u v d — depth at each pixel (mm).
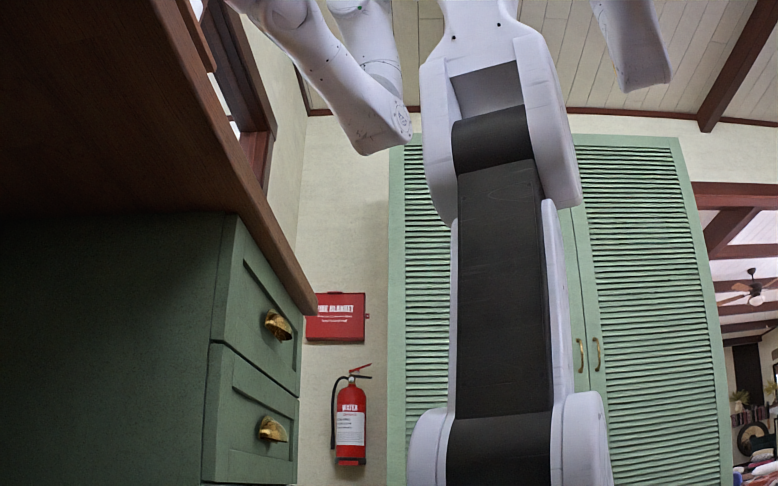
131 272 658
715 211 4657
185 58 444
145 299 641
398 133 935
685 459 1908
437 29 2852
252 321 762
